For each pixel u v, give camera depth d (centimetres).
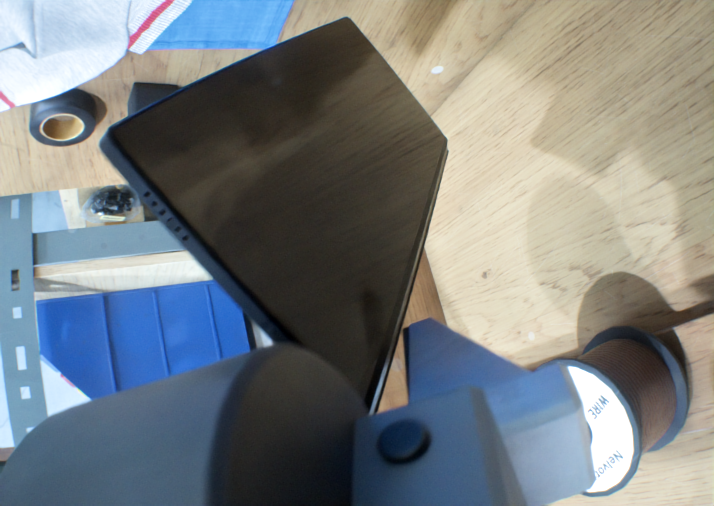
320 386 5.8
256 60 12.7
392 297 12.4
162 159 8.6
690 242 28.5
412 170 17.4
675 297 29.9
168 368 54.6
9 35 26.1
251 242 9.4
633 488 32.9
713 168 26.3
